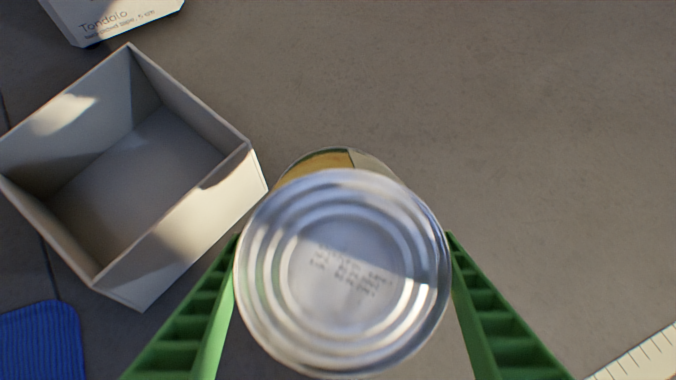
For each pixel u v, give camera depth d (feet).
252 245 0.559
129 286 1.048
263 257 0.561
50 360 1.126
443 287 0.572
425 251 0.565
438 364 1.111
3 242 1.259
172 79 1.140
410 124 1.381
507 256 1.213
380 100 1.418
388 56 1.484
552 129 1.364
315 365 0.584
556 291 1.174
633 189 1.281
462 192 1.289
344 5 1.575
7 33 1.558
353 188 0.553
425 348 1.126
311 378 1.104
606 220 1.247
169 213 0.997
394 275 0.569
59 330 1.154
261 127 1.388
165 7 1.497
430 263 0.567
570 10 1.545
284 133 1.378
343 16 1.556
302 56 1.492
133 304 1.113
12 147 1.113
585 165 1.314
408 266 0.566
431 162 1.329
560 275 1.190
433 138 1.360
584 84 1.425
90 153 1.309
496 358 0.456
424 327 0.579
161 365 0.459
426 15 1.550
